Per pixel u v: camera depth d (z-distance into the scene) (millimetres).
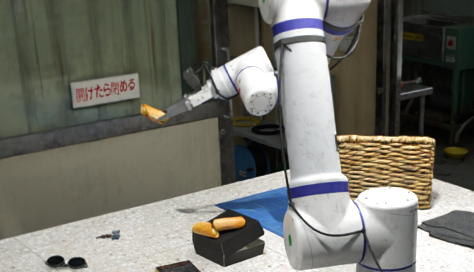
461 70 6493
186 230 2990
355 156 3079
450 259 2731
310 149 2194
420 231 2953
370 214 2220
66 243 2896
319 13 2224
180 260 2753
